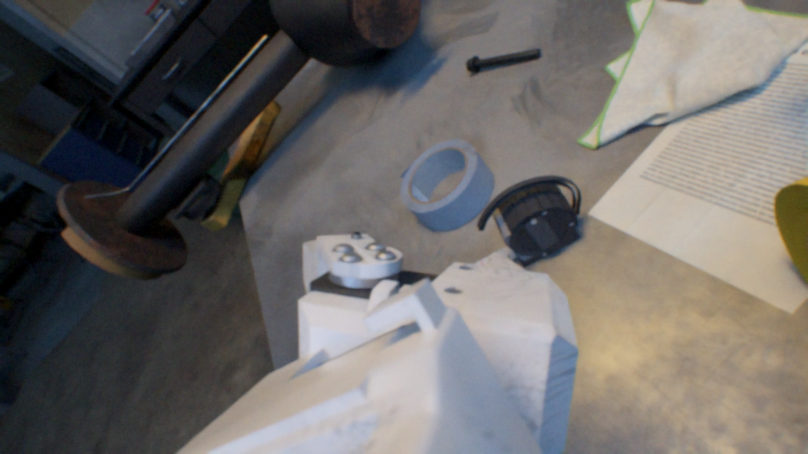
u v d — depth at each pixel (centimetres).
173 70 208.7
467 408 5.3
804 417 25.0
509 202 38.5
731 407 27.2
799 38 36.2
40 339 404.4
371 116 78.9
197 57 213.7
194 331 220.7
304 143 91.6
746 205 32.7
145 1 245.6
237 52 278.1
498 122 55.8
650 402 29.9
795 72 35.6
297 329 59.1
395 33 64.5
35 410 308.2
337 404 5.5
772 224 31.0
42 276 521.7
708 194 34.8
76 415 257.9
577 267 38.5
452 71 69.6
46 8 230.5
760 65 35.6
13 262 666.8
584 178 43.1
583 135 45.8
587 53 52.3
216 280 236.2
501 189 49.3
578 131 46.7
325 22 71.0
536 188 38.1
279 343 60.0
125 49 253.8
